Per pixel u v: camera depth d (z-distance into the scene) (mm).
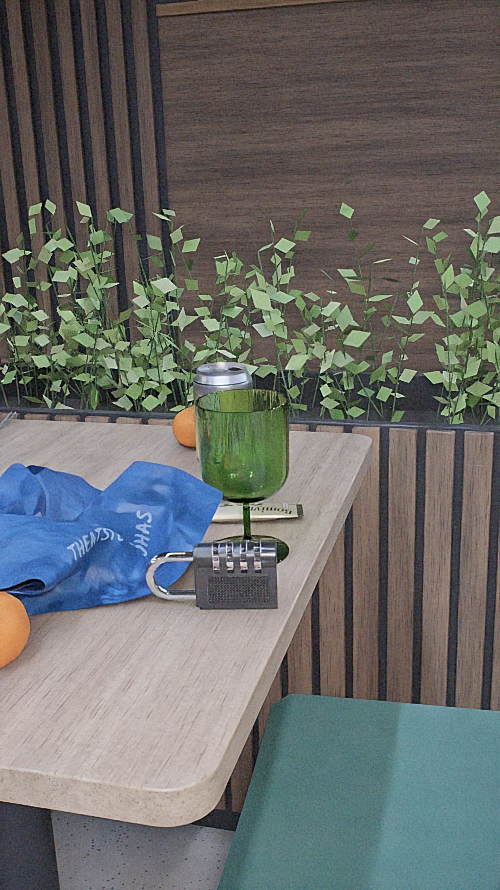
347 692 1400
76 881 1445
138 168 2639
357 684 1377
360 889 820
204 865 1467
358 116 2444
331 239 2559
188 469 1044
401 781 959
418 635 1340
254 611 712
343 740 1023
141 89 2553
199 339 2751
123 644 670
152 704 595
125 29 2531
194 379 1014
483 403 1367
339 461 1051
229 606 714
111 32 2528
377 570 1313
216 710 586
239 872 849
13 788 542
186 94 2546
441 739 1017
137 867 1469
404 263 2526
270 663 650
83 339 1374
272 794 947
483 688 1337
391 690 1365
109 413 1367
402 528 1284
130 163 2624
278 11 2418
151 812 520
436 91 2375
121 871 1462
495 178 2399
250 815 932
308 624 1369
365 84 2415
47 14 2573
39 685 622
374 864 849
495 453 1229
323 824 903
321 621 1362
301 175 2529
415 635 1341
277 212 2576
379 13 2356
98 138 2627
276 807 929
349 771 977
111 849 1509
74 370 1694
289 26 2422
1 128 2696
